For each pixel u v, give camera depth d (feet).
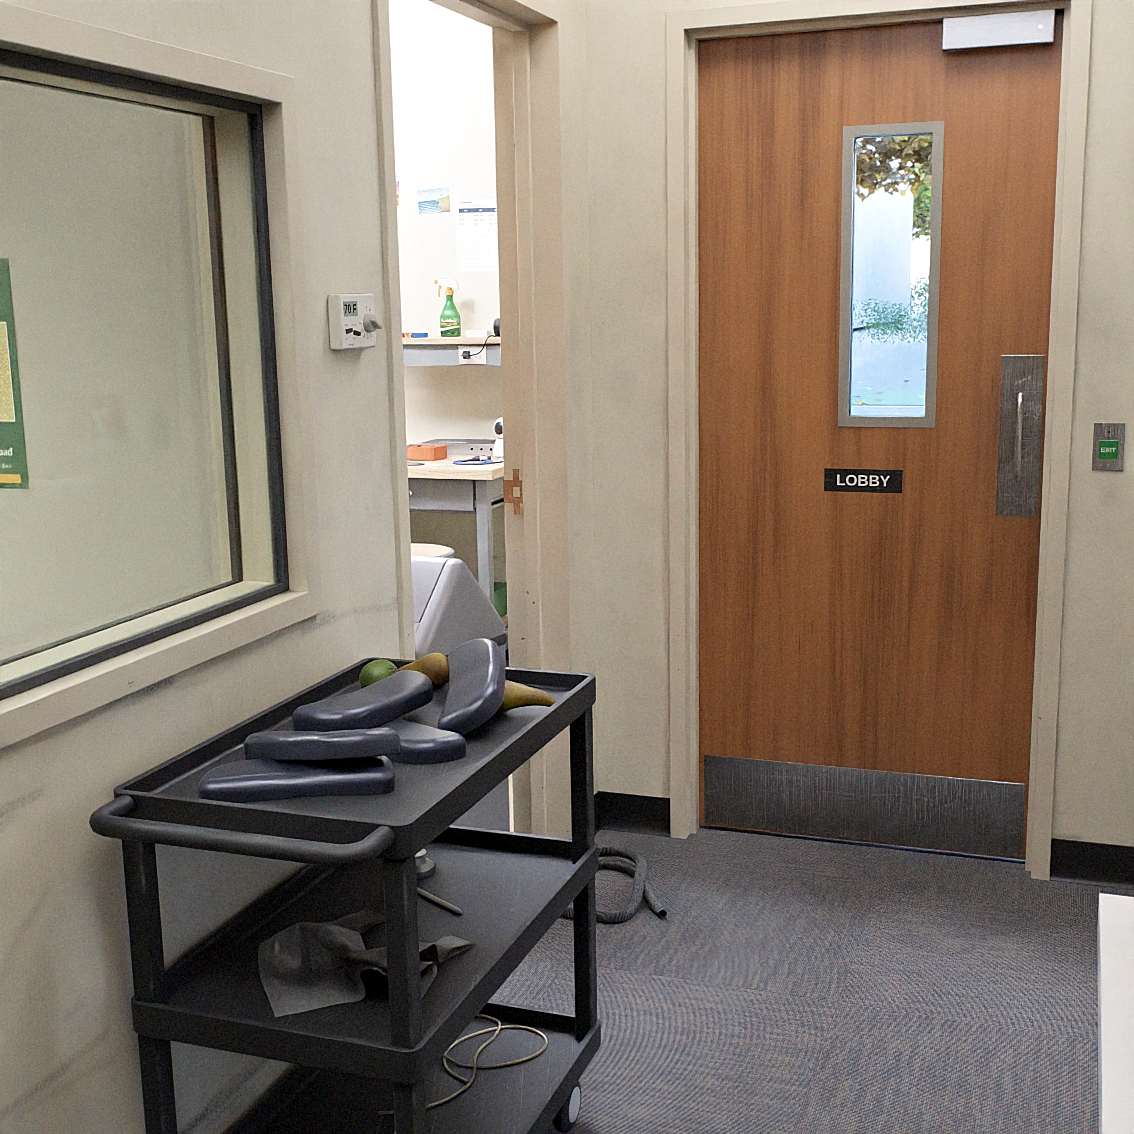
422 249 18.878
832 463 12.233
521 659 12.438
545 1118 7.694
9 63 5.820
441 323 18.506
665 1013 9.899
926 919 11.286
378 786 6.559
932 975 10.368
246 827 6.169
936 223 11.574
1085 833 11.844
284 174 7.607
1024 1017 9.748
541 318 11.792
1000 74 11.215
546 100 11.435
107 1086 6.603
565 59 11.583
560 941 11.030
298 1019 6.594
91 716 6.369
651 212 12.111
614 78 12.005
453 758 7.021
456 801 6.368
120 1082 6.694
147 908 6.489
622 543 12.757
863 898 11.696
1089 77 10.782
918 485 12.022
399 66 18.511
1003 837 12.330
